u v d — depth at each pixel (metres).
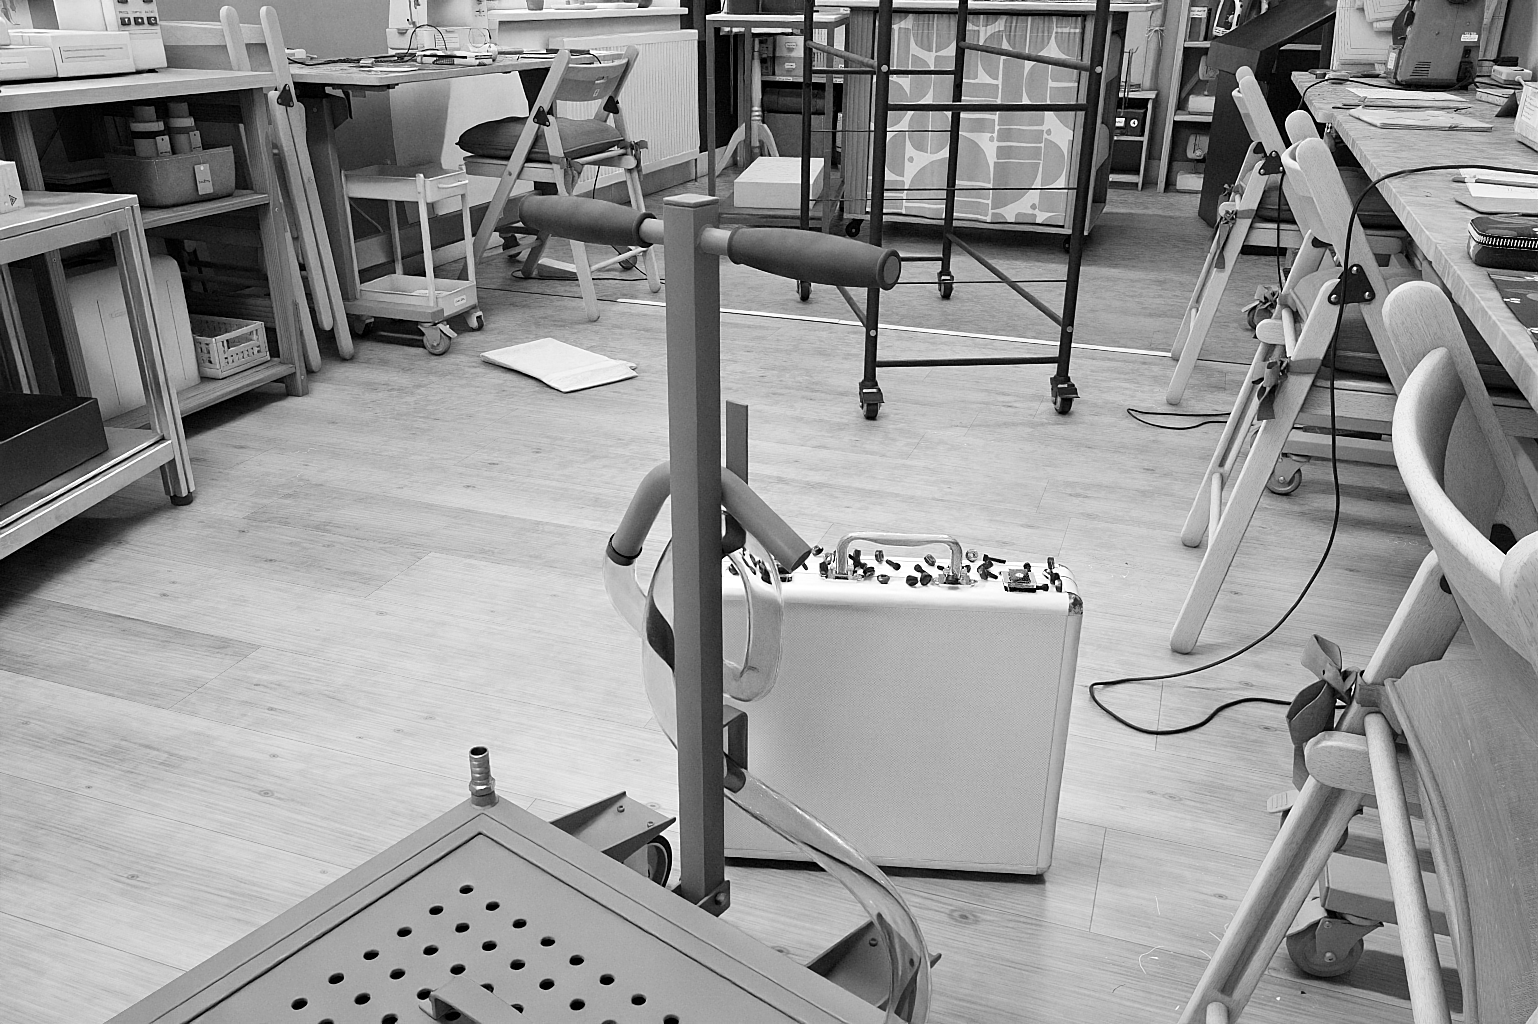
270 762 1.600
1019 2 4.362
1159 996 1.246
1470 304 0.943
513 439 2.744
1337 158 3.936
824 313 3.838
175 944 1.297
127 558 2.158
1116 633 1.949
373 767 1.593
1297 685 1.809
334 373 3.190
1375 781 0.826
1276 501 2.462
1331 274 1.886
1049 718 1.308
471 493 2.451
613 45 5.237
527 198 0.983
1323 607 2.040
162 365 2.280
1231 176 5.012
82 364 2.394
